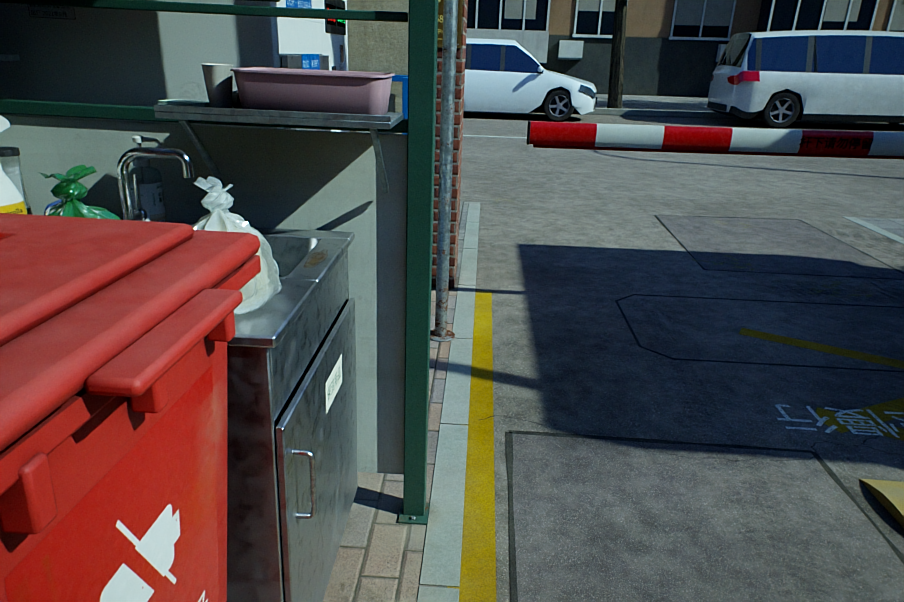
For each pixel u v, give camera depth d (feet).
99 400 1.822
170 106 4.424
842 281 13.565
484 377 9.005
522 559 5.790
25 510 1.565
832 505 6.681
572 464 7.155
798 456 7.478
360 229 5.438
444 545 5.909
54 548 1.832
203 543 2.891
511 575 5.608
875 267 14.558
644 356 9.831
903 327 11.292
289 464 3.745
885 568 5.892
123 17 5.345
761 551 6.012
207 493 2.867
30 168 5.413
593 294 12.334
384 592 5.396
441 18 10.782
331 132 5.188
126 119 5.206
